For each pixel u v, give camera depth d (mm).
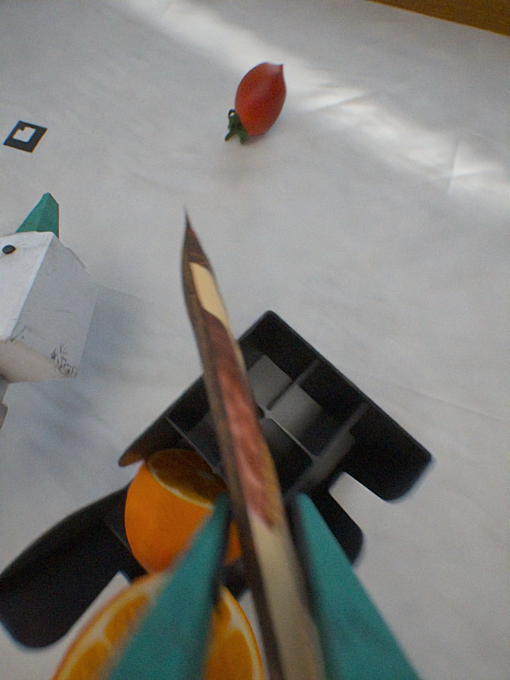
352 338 289
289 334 187
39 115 354
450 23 404
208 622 62
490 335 292
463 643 228
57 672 105
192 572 63
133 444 162
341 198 329
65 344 153
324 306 297
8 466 256
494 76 380
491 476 259
